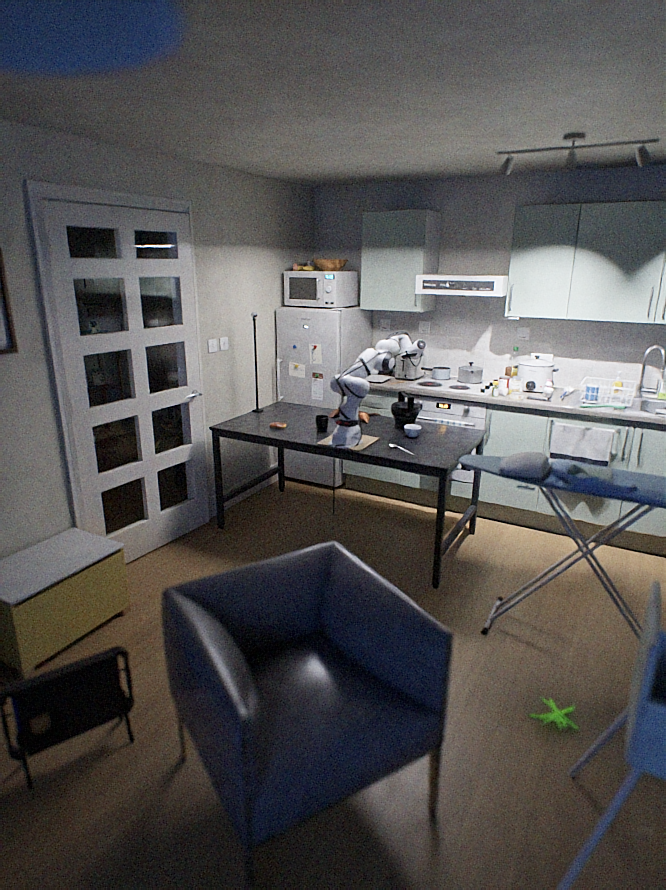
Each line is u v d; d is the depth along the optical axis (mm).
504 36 1526
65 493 3020
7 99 2154
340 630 1944
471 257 4179
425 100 2135
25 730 1971
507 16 1402
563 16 1400
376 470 4391
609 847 1804
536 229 3631
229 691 1448
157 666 2597
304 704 1711
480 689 2469
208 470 3994
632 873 1728
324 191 4600
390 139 2818
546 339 4072
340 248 4665
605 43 1571
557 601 3114
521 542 3768
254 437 3553
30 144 2572
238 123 2509
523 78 1873
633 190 3589
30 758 2114
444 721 1788
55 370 2836
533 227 3636
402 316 4554
